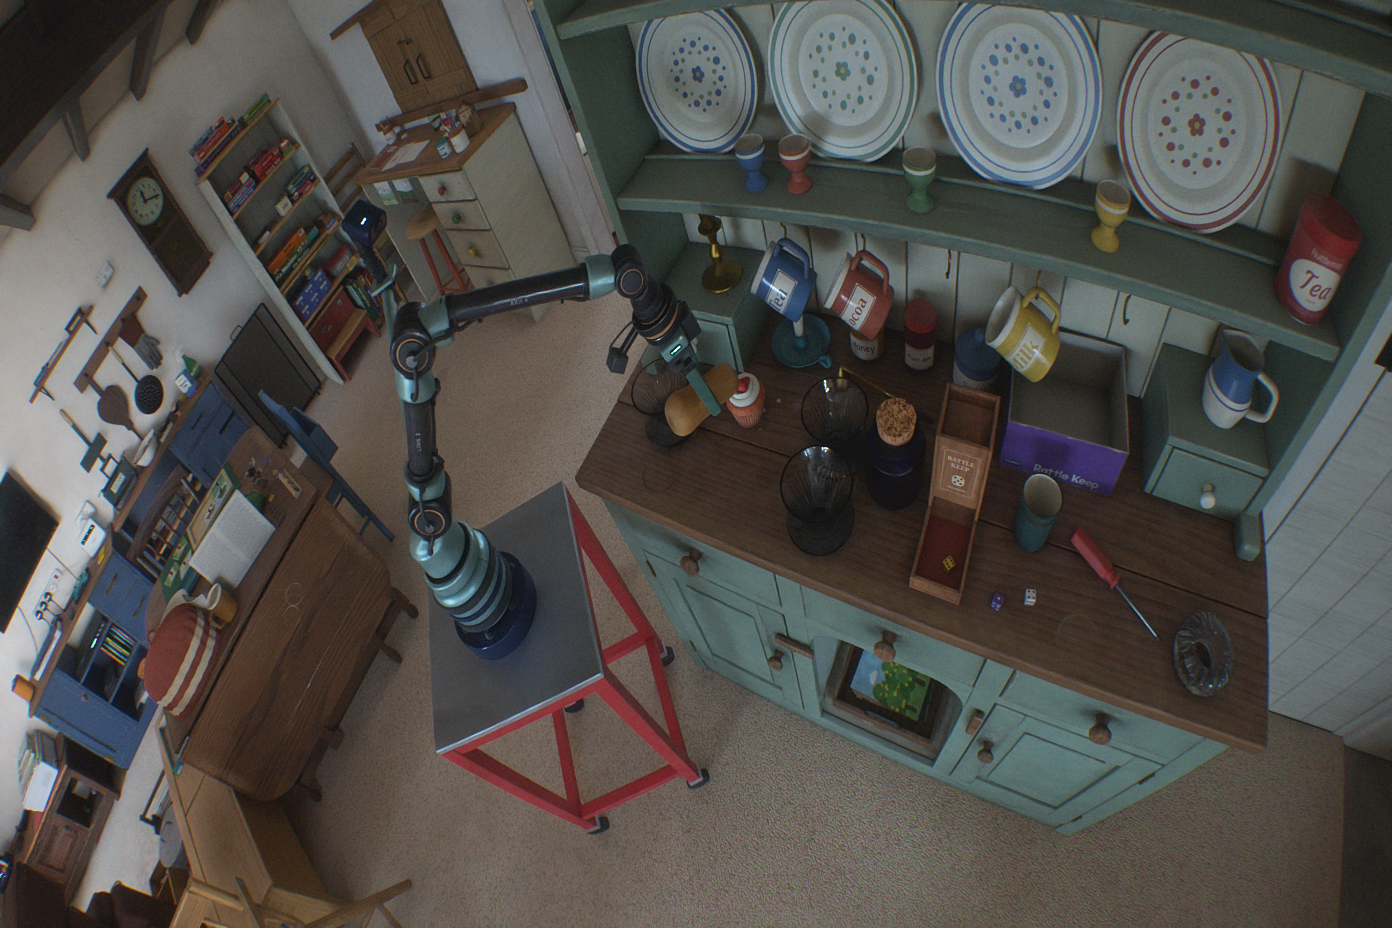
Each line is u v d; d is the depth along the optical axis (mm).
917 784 1324
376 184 3054
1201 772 963
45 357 1988
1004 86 603
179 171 2524
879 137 751
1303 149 360
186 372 2621
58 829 1870
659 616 1888
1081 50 500
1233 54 368
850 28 691
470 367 3053
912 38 654
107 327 2311
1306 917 615
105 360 2330
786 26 733
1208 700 494
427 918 1528
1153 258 515
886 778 1366
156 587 1849
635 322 787
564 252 3089
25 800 1695
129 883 1894
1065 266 570
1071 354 796
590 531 1299
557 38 779
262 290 3202
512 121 2585
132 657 2395
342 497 2592
